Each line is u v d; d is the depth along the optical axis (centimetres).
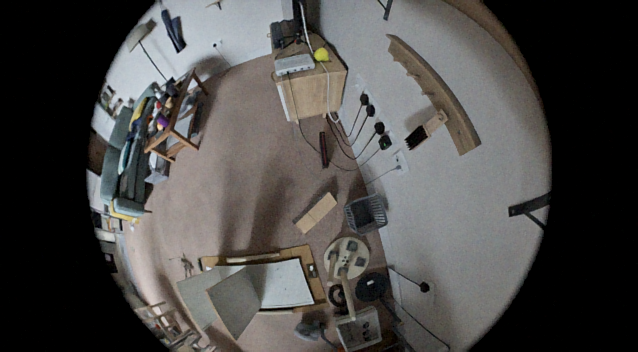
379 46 38.5
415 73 28.6
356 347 48.4
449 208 30.1
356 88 68.9
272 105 115.1
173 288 57.6
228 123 110.4
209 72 129.0
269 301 68.2
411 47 25.7
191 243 78.6
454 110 19.6
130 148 59.3
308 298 70.4
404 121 43.7
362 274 77.6
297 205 91.4
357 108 78.2
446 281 27.0
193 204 88.7
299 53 69.8
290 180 96.1
